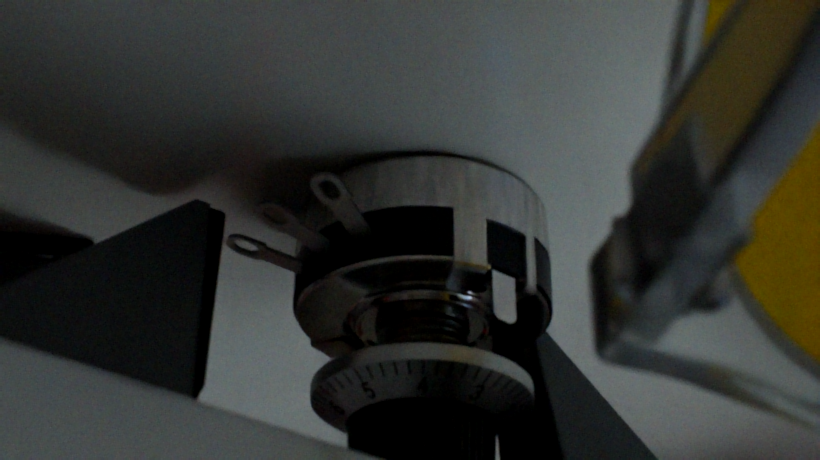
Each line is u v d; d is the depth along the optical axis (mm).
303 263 132
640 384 182
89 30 114
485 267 124
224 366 179
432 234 124
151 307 117
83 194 138
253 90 121
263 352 174
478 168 130
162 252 124
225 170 134
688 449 205
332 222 129
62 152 131
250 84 120
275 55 116
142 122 126
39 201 140
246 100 123
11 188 138
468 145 129
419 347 121
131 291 117
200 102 123
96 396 79
